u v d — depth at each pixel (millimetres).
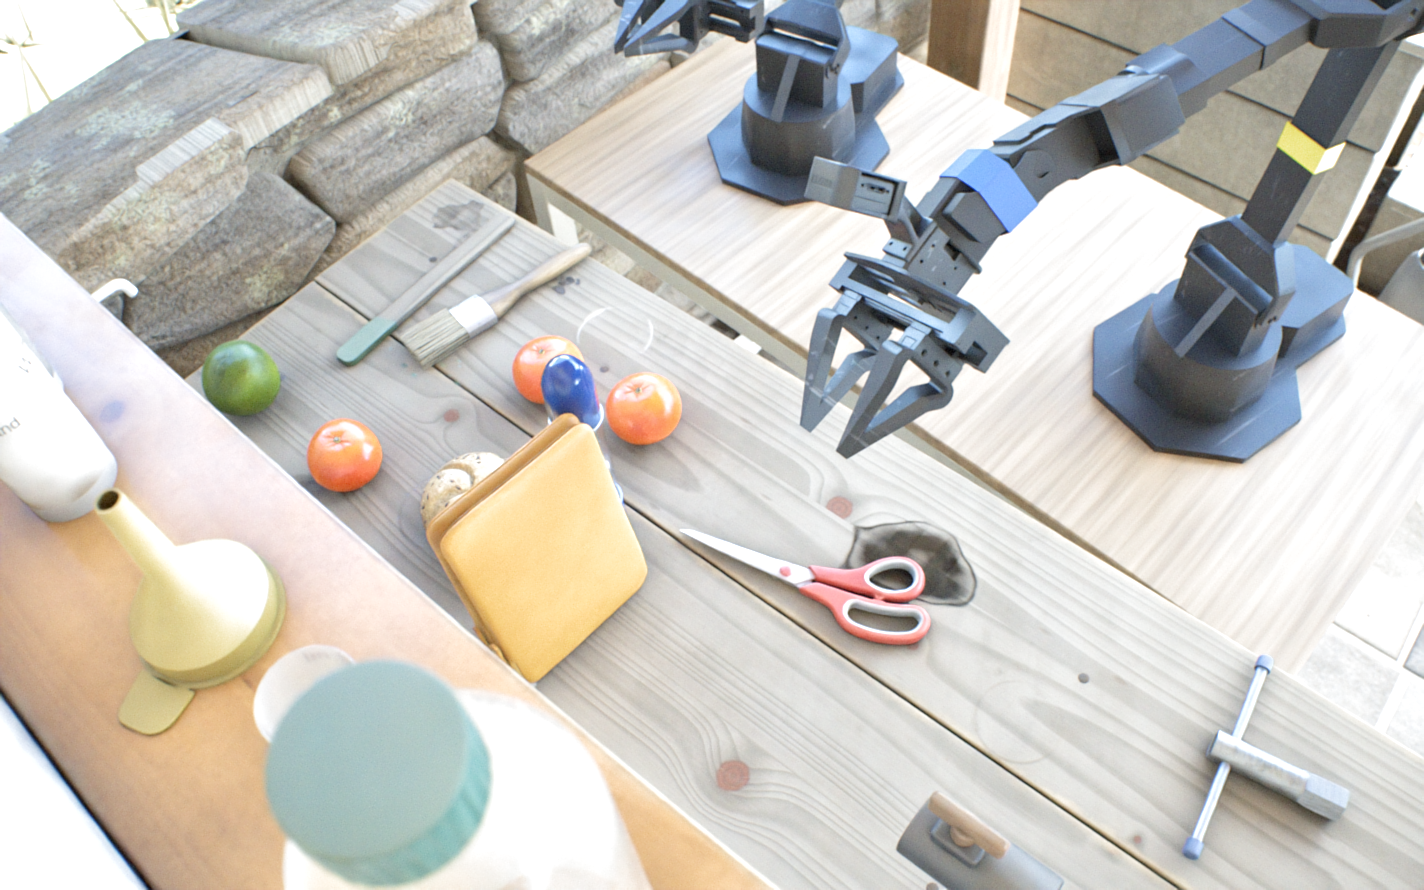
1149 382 1033
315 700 230
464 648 473
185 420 559
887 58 1312
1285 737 771
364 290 1095
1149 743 777
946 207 665
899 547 885
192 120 1045
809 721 804
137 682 468
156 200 1001
